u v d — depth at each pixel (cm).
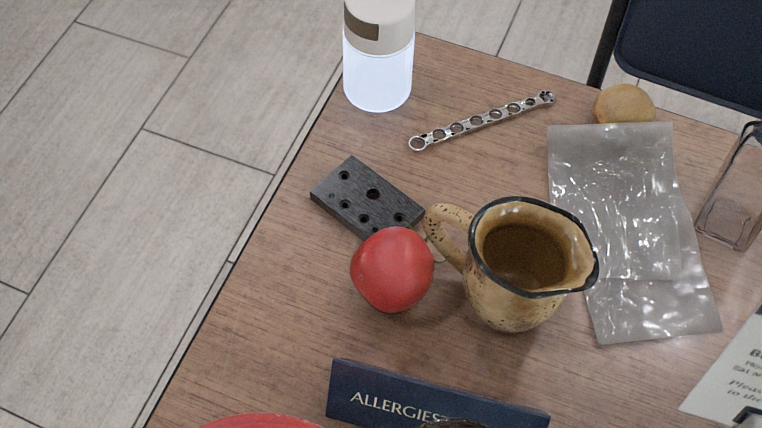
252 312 66.9
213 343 65.5
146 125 170.7
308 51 181.6
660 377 64.4
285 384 63.8
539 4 190.1
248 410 62.7
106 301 149.9
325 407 62.9
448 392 58.3
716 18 91.8
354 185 71.9
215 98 174.5
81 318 148.0
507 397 63.5
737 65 94.7
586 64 180.8
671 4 93.0
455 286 68.4
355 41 70.7
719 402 46.9
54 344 145.3
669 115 78.0
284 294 67.8
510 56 181.6
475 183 73.6
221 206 160.8
